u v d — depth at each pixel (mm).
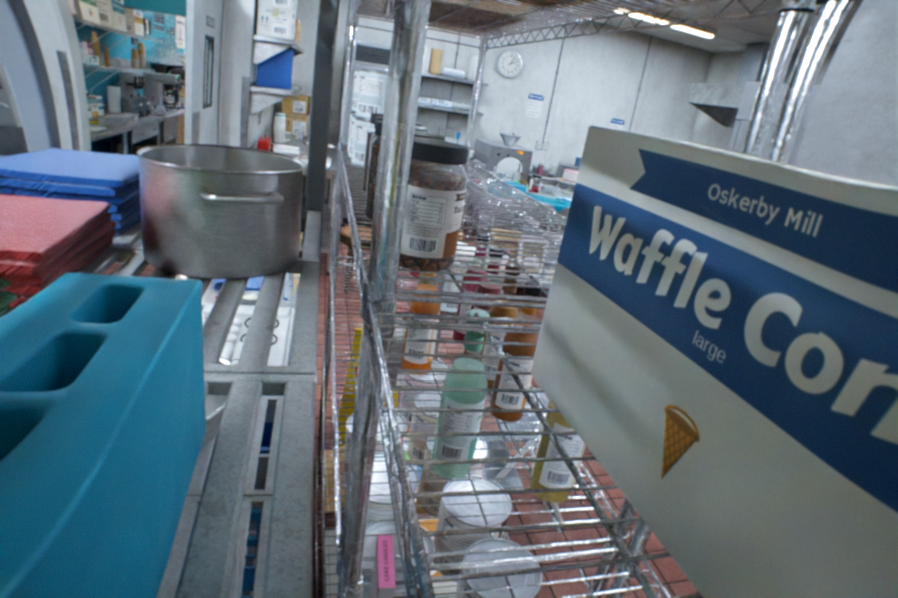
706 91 5940
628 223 317
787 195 212
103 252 589
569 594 1850
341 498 1790
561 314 388
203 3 2933
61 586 138
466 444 866
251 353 435
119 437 171
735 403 234
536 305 593
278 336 1430
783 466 208
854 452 181
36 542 129
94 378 194
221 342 447
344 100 1685
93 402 180
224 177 526
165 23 7302
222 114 3743
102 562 160
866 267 180
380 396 409
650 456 290
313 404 385
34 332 216
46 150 725
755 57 5632
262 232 571
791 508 203
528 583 981
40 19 3302
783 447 208
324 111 859
